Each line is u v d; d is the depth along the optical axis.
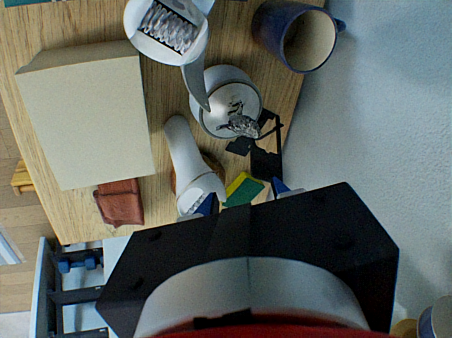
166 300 0.057
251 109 0.339
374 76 0.319
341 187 0.095
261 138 0.474
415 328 0.235
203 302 0.051
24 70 0.217
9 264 1.628
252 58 0.382
